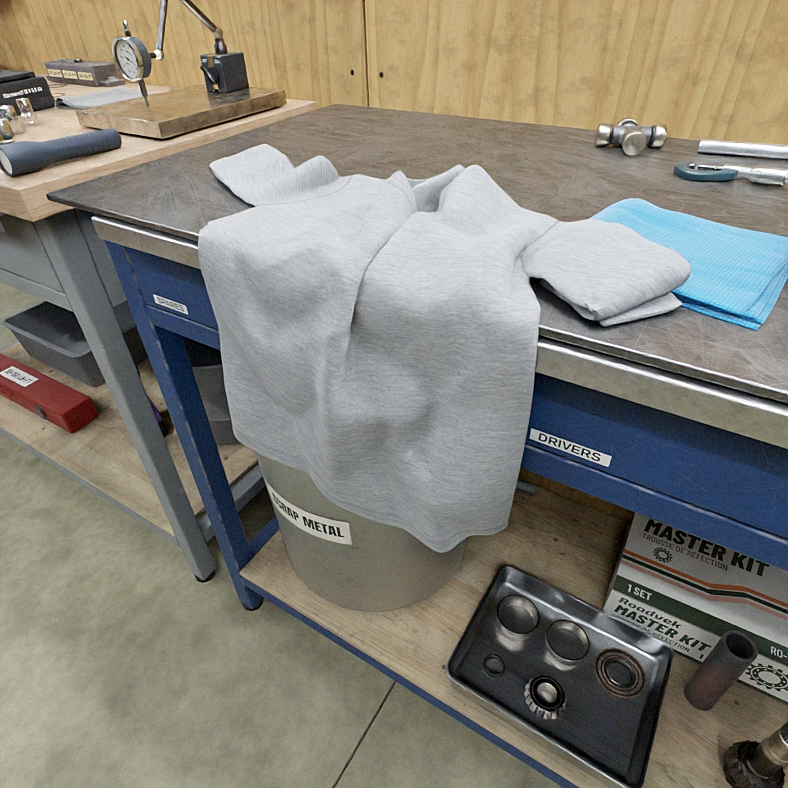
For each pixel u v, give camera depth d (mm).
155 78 1173
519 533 1118
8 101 933
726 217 500
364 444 502
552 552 1080
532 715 844
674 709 848
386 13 839
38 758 958
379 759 944
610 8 689
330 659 1082
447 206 459
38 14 1258
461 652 905
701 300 366
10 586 1231
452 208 457
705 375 318
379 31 860
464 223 455
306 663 1077
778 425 307
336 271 416
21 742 979
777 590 900
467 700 867
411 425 464
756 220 492
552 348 360
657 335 347
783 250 424
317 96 984
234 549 1027
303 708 1012
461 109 859
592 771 764
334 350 434
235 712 1010
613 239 394
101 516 1384
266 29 965
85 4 1163
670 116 717
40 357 1632
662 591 904
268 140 770
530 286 396
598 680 873
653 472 411
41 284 808
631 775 775
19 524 1371
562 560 1065
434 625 967
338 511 790
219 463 908
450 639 946
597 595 1004
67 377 1594
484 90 825
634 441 405
